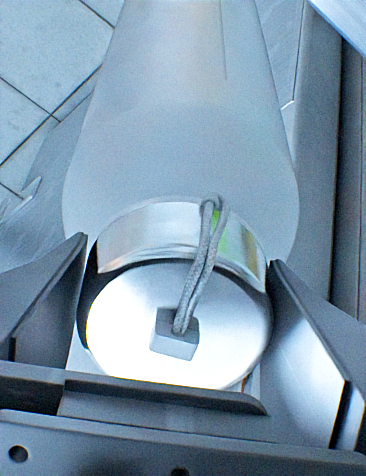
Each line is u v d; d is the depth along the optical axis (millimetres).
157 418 96
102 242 164
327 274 666
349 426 112
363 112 817
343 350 126
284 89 819
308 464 89
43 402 101
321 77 833
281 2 985
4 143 1791
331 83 844
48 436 88
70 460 88
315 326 137
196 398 101
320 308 147
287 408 145
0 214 1565
